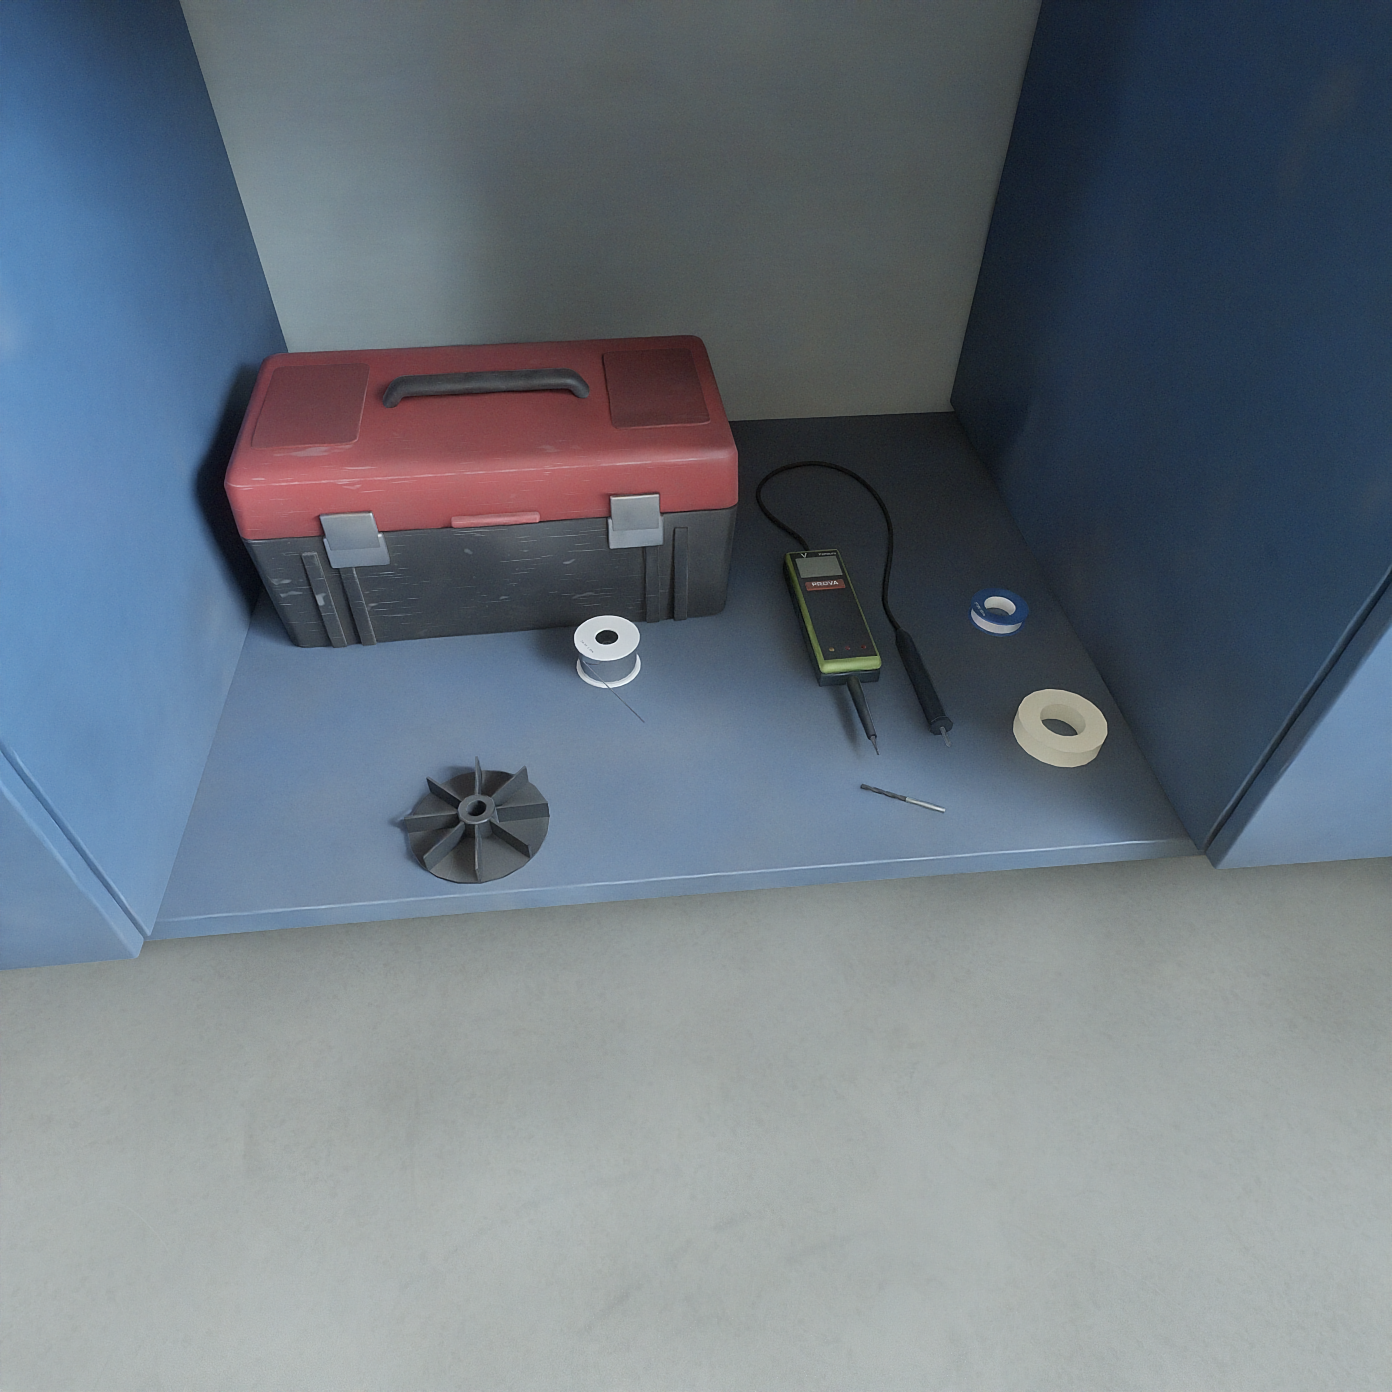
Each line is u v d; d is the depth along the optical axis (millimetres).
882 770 779
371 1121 761
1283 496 616
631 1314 676
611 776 770
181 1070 787
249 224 978
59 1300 679
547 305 1065
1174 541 734
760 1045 807
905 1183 736
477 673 847
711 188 997
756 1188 732
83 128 654
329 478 745
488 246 1015
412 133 935
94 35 679
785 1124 764
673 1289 686
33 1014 818
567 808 748
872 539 989
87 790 600
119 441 668
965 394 1125
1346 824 689
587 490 779
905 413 1159
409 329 1068
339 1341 663
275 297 1031
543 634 883
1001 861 735
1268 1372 662
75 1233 707
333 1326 669
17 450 552
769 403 1177
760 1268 696
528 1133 756
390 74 900
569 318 1077
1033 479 963
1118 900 910
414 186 968
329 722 805
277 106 909
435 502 768
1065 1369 659
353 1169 737
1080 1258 705
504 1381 649
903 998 838
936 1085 787
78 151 645
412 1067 790
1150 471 760
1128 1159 752
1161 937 884
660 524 805
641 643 877
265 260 1003
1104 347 817
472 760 779
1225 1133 767
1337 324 565
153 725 689
